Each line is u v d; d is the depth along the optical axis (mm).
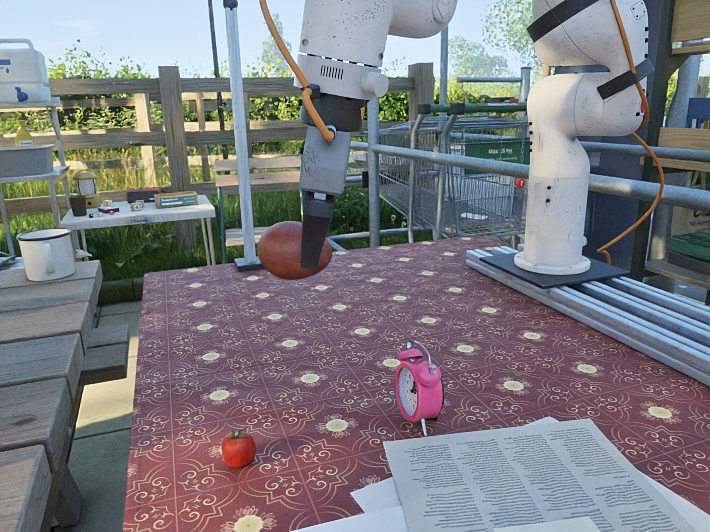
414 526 394
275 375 634
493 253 1133
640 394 571
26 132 2450
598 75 782
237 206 4131
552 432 506
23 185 5909
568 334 726
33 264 933
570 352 673
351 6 419
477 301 858
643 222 2203
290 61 435
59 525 1375
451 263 1069
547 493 426
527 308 823
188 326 785
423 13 471
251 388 606
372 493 434
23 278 963
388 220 4494
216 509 421
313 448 495
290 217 4116
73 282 933
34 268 935
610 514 402
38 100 2341
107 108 11015
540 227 872
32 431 491
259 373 640
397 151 2094
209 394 595
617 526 390
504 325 762
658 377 605
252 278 1004
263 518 410
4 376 597
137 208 2463
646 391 576
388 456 480
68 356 645
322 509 419
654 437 496
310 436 514
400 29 480
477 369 637
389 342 717
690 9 1907
